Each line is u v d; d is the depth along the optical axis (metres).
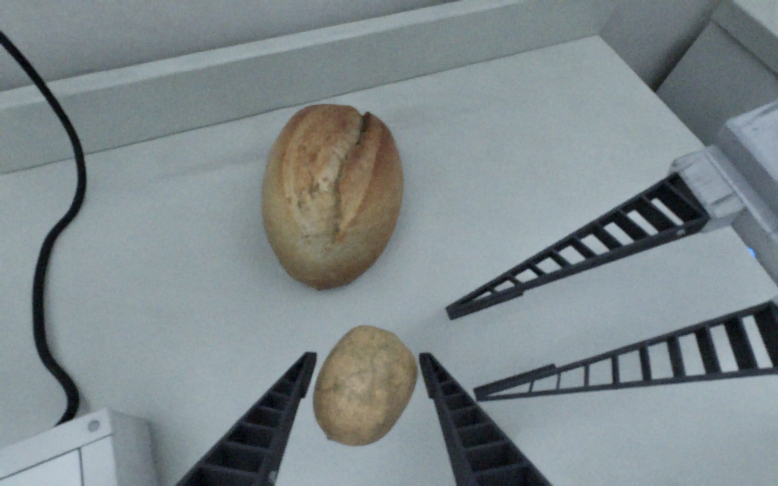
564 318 0.299
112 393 0.262
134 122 0.338
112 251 0.308
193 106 0.346
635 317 0.302
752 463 0.260
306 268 0.266
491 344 0.288
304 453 0.251
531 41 0.427
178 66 0.317
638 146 0.382
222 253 0.311
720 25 0.524
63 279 0.296
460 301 0.173
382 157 0.270
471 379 0.276
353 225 0.255
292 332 0.285
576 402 0.272
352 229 0.256
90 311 0.286
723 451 0.262
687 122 0.610
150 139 0.359
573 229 0.336
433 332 0.290
